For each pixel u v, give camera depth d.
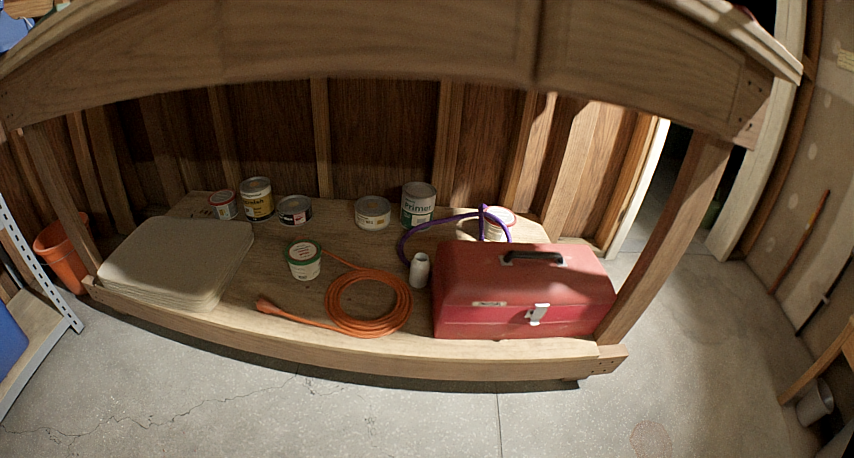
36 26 0.276
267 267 0.820
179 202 1.138
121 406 0.589
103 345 0.747
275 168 1.210
